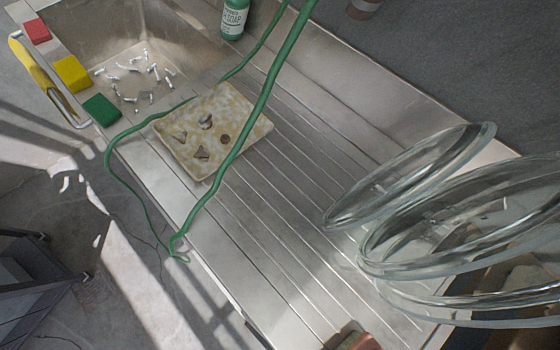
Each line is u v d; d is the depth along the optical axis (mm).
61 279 907
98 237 1290
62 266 1036
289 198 452
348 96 518
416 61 397
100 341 1102
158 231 1300
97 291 1182
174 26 779
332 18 458
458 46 348
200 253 412
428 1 345
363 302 384
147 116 533
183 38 780
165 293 1179
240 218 440
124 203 1364
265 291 388
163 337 1107
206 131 511
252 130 511
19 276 946
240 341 1098
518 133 354
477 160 405
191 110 529
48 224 1320
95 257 1249
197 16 660
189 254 1251
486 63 337
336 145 497
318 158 488
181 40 796
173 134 499
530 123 338
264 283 393
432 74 391
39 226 1316
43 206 1361
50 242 1281
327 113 527
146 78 924
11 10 677
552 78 300
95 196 1382
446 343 464
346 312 379
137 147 497
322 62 518
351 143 502
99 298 1172
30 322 942
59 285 899
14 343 915
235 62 592
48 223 1322
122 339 1105
